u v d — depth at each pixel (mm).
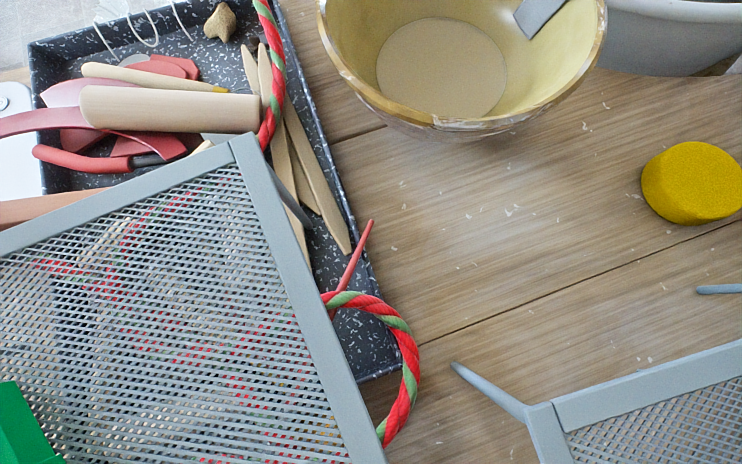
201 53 319
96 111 243
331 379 115
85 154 293
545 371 249
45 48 300
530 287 265
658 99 308
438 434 239
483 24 289
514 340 255
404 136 300
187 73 304
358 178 290
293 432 112
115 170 259
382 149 297
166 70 303
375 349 250
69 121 264
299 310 121
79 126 263
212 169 136
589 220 279
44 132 276
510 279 267
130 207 135
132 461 111
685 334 255
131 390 116
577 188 286
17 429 107
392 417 206
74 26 928
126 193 134
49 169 268
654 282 266
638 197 284
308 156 282
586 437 119
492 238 275
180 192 142
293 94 307
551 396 245
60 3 949
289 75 312
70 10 942
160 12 304
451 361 251
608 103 307
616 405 121
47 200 244
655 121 302
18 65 896
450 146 297
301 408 114
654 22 299
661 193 266
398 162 293
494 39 287
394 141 299
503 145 297
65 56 312
